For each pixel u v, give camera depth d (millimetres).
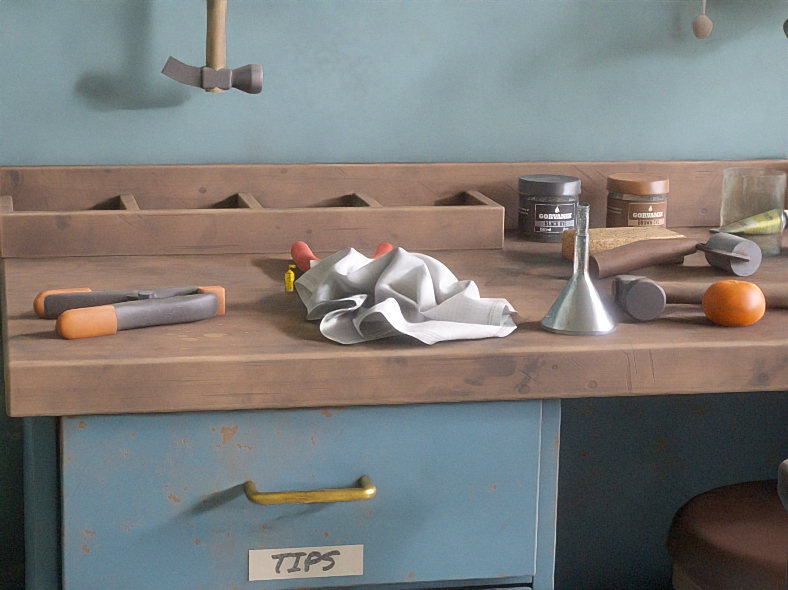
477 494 1572
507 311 1598
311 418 1529
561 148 2094
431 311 1581
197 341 1528
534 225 2007
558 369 1541
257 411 1518
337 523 1552
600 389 1552
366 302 1634
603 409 2131
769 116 2137
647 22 2085
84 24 1960
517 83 2069
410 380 1517
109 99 1981
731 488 1887
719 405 2160
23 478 2014
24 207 1968
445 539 1575
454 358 1520
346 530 1555
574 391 1548
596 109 2093
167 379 1475
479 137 2072
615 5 2073
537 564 1616
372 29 2023
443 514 1570
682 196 2116
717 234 1878
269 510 1538
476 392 1530
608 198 2044
